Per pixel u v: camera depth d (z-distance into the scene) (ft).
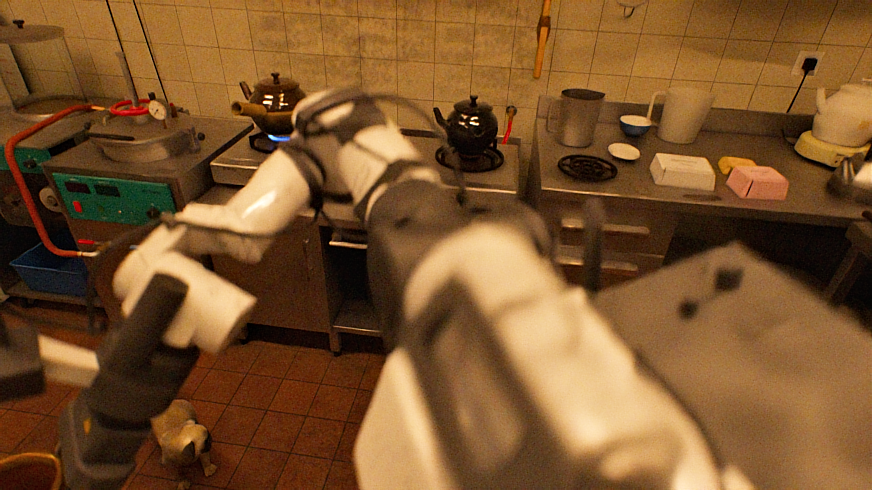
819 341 0.905
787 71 5.887
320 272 5.874
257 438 5.640
